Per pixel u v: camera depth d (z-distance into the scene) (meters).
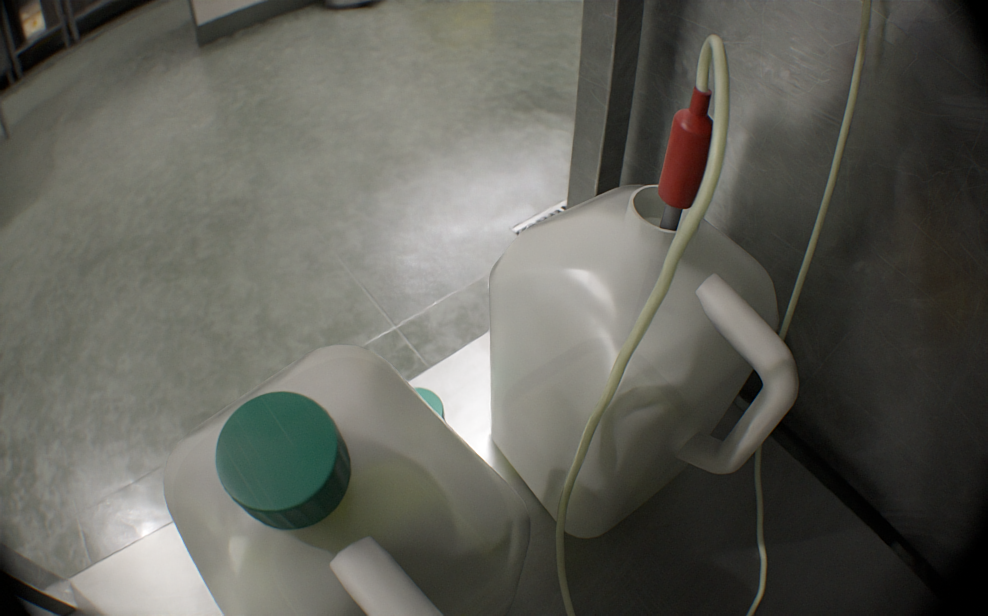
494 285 0.327
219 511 0.183
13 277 0.844
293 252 0.861
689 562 0.389
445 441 0.228
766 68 0.335
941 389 0.290
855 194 0.317
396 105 1.219
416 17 1.739
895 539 0.452
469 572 0.190
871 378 0.362
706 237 0.293
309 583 0.167
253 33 1.803
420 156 1.052
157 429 0.614
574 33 1.590
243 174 1.042
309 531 0.178
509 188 0.969
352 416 0.218
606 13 0.362
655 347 0.256
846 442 0.410
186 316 0.762
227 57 1.623
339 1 1.870
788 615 0.332
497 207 0.930
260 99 1.311
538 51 1.460
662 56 0.415
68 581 0.329
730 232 0.449
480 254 0.847
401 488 0.197
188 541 0.187
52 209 1.028
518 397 0.366
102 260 0.868
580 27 1.639
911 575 0.318
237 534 0.176
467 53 1.451
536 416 0.351
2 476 0.504
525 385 0.344
